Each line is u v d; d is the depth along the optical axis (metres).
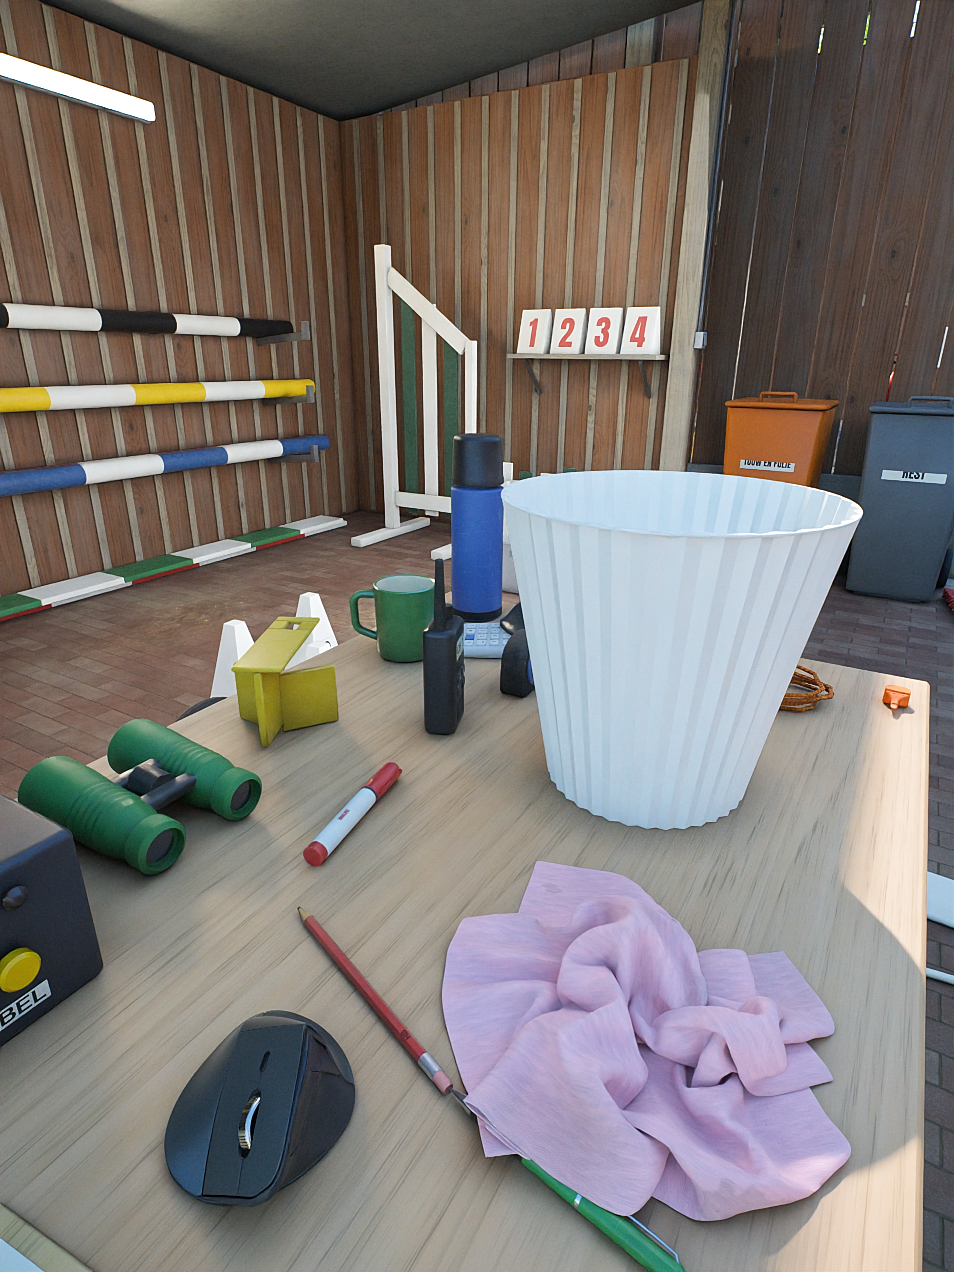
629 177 3.871
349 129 4.598
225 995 0.442
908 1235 0.324
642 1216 0.331
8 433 3.289
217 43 3.601
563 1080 0.363
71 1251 0.316
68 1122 0.368
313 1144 0.345
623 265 4.024
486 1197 0.337
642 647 0.515
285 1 3.286
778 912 0.513
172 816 0.613
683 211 3.792
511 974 0.454
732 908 0.516
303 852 0.554
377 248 4.154
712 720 0.543
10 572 3.412
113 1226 0.325
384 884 0.537
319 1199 0.336
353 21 3.504
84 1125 0.367
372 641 0.993
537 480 0.674
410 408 4.431
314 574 3.908
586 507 0.710
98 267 3.494
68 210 3.329
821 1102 0.382
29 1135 0.362
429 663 0.719
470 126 4.211
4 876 0.388
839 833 0.599
